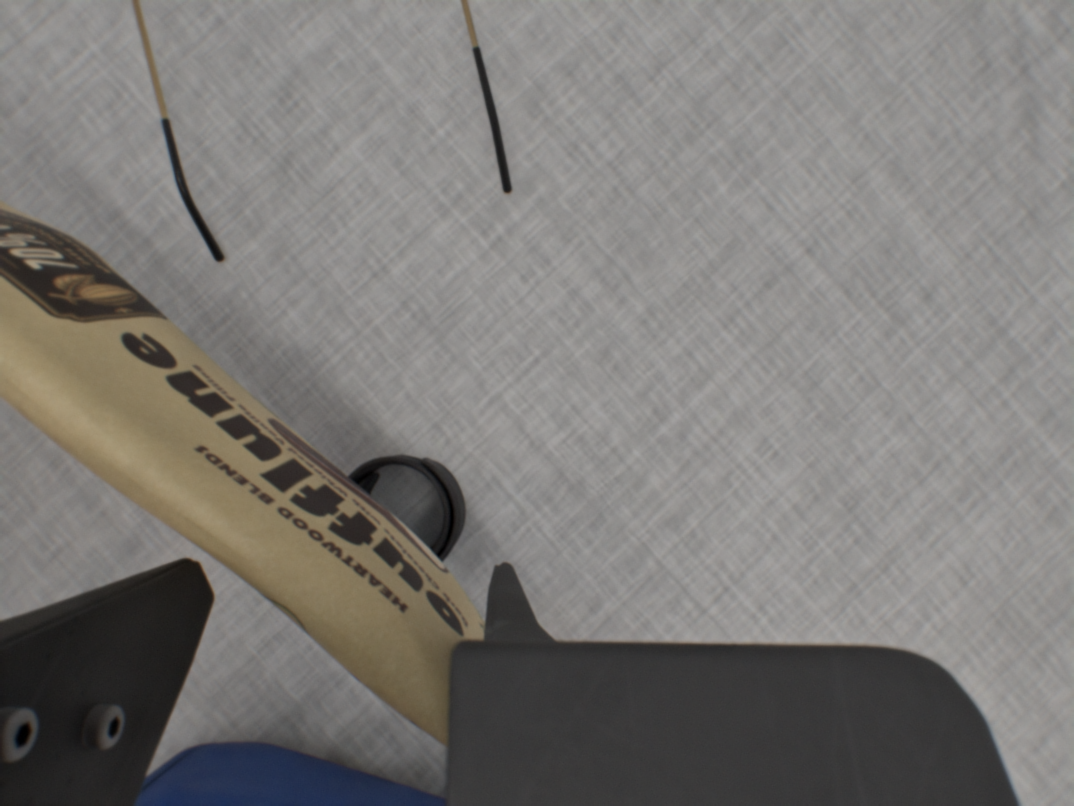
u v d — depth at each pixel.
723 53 0.349
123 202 0.338
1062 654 0.346
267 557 0.129
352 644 0.130
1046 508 0.348
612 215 0.345
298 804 0.263
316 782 0.283
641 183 0.346
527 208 0.344
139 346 0.148
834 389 0.346
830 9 0.351
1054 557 0.347
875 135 0.350
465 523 0.339
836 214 0.349
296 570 0.129
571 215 0.345
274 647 0.335
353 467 0.338
